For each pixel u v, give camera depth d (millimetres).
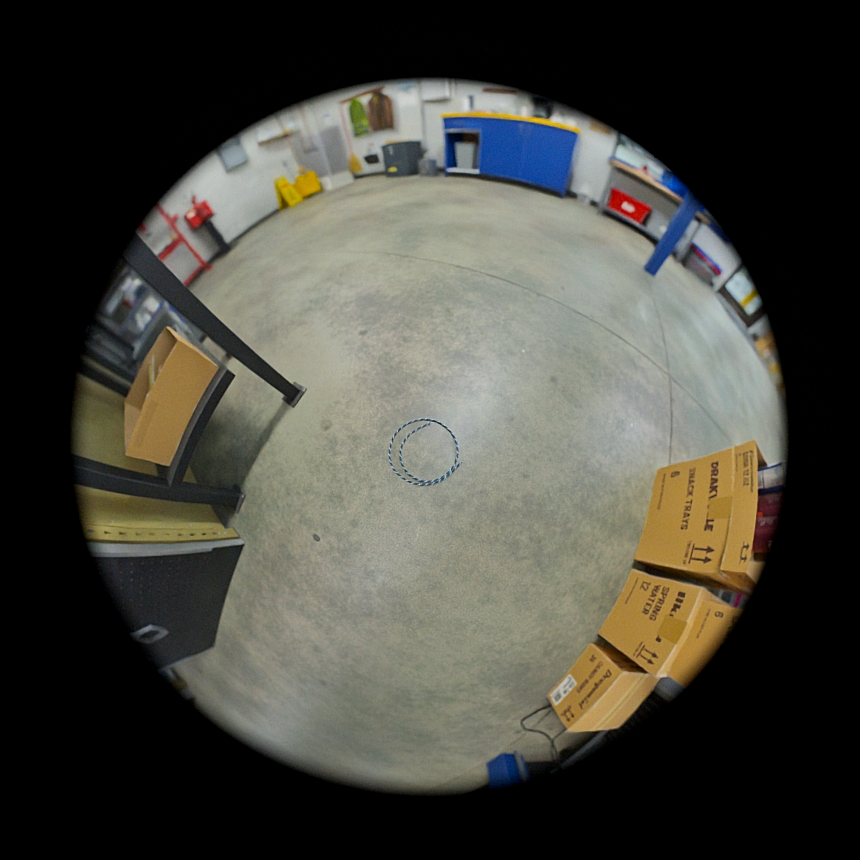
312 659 333
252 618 366
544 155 780
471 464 467
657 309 608
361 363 569
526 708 248
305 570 415
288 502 468
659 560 270
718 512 165
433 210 954
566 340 552
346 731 232
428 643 350
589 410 482
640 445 439
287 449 510
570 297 615
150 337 384
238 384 606
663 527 306
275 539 440
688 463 295
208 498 364
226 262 1286
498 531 420
